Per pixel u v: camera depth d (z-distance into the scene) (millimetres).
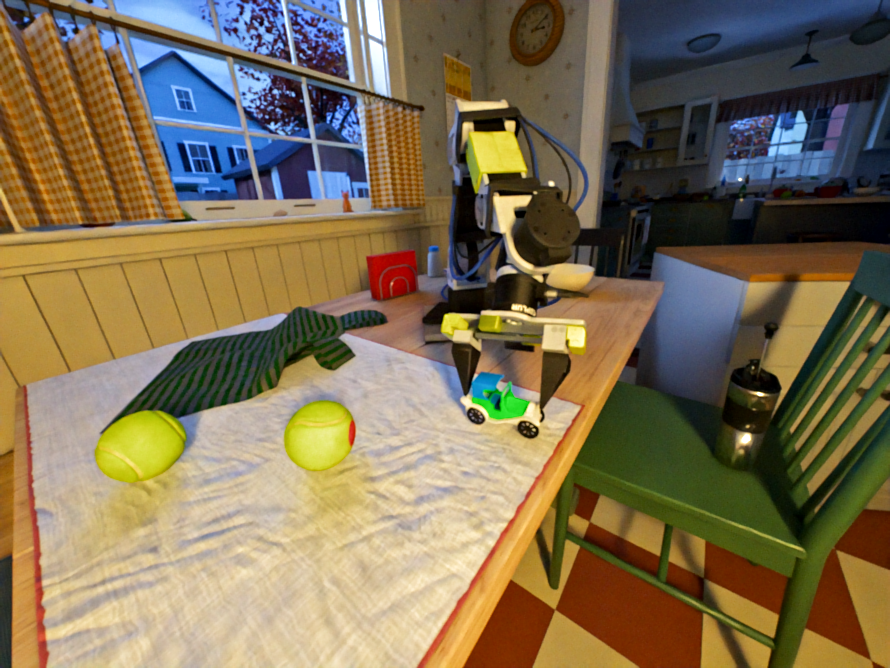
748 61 4380
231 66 1194
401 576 226
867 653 718
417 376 498
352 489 301
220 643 195
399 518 270
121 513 288
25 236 786
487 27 2112
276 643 194
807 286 857
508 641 780
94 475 334
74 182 803
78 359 908
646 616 811
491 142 447
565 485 752
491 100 2237
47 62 756
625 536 1008
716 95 4457
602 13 1725
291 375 523
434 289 1034
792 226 2961
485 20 2104
